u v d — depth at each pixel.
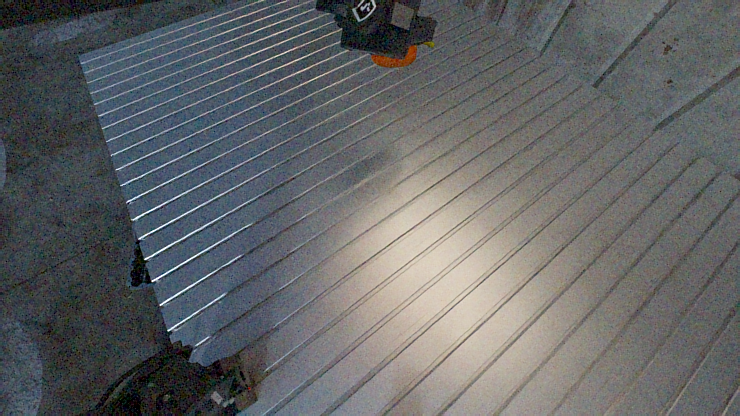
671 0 0.654
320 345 0.467
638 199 0.600
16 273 1.362
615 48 0.785
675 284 0.516
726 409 0.428
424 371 0.460
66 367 1.176
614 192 0.608
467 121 0.705
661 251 0.546
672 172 0.634
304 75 0.786
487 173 0.631
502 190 0.610
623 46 0.771
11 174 1.634
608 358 0.459
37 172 1.641
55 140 1.755
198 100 0.738
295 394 0.445
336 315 0.489
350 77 0.789
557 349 0.467
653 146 0.669
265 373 0.458
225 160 0.646
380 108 0.726
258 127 0.694
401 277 0.521
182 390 0.293
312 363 0.455
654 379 0.446
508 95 0.750
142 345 1.216
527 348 0.466
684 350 0.465
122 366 1.179
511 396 0.441
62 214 1.512
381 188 0.612
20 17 0.096
